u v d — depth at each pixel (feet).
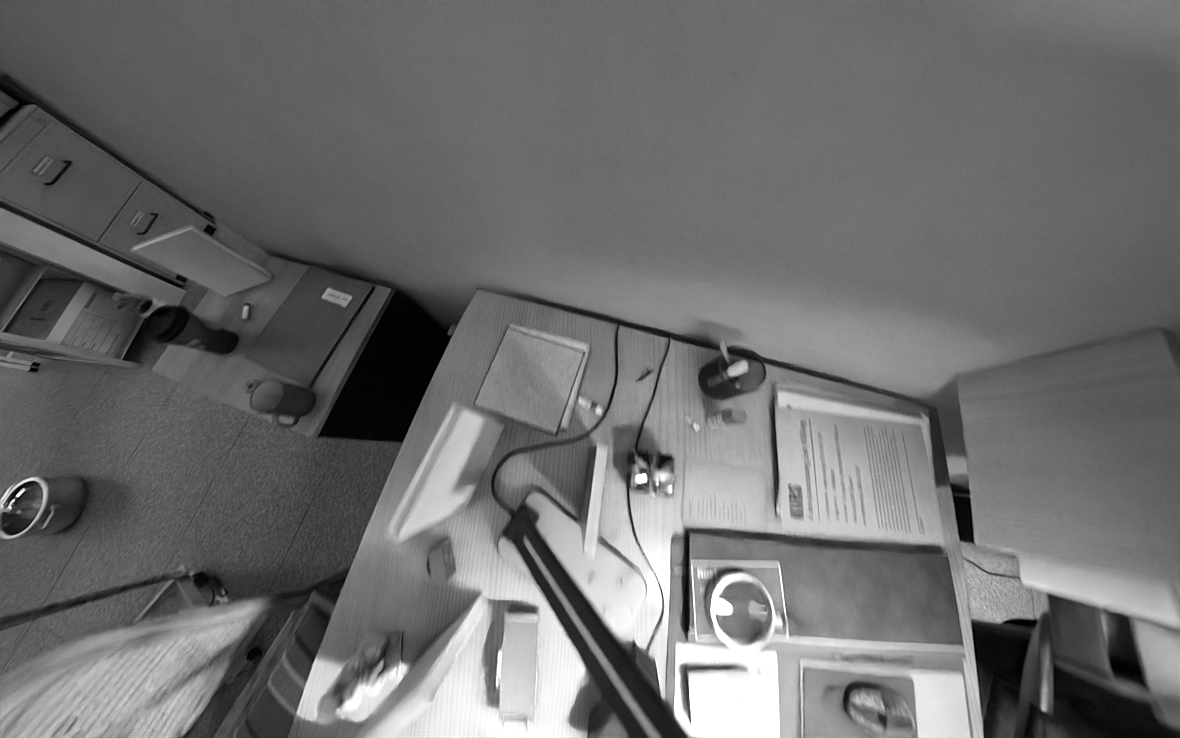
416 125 1.111
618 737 1.184
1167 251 0.692
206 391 2.379
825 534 1.591
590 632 0.953
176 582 3.208
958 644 1.341
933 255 0.966
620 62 0.754
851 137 0.746
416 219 1.706
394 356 2.978
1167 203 0.610
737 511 1.635
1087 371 1.037
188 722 1.760
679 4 0.620
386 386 2.975
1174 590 0.773
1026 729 1.406
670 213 1.161
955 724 1.263
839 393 1.861
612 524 1.630
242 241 5.388
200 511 3.803
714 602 1.390
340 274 2.726
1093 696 1.407
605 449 1.178
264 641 3.308
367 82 0.994
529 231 1.519
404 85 0.972
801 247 1.117
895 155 0.747
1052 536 1.016
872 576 1.462
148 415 4.261
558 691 1.377
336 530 3.737
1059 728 1.368
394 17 0.789
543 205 1.322
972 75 0.562
